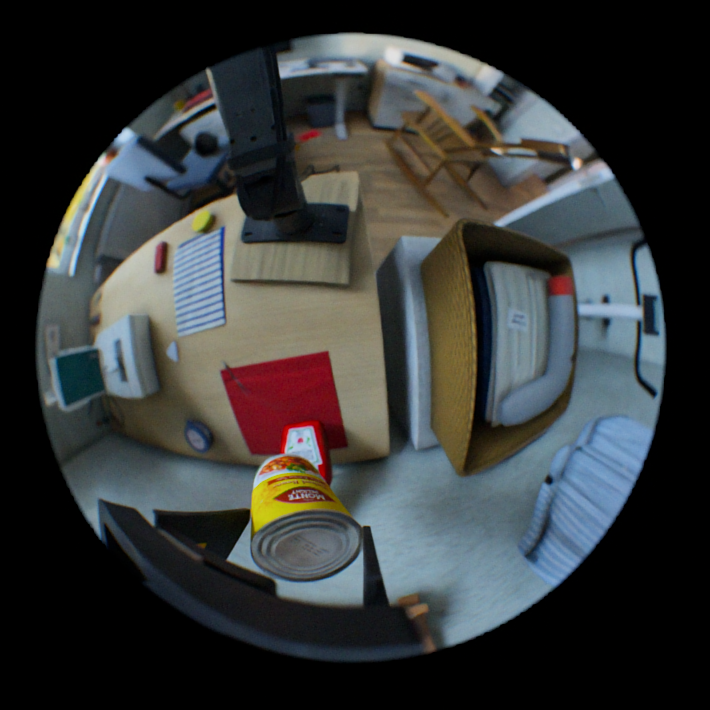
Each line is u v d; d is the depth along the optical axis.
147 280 0.251
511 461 0.235
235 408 0.307
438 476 0.272
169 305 0.269
